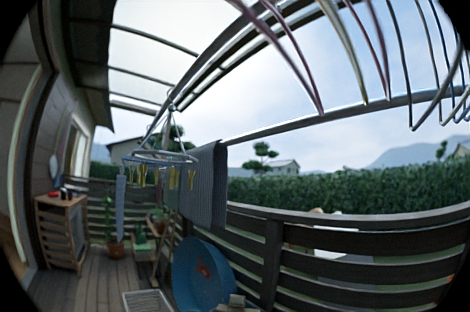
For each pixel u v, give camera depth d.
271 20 0.845
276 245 0.594
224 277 0.693
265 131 0.474
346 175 2.100
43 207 0.646
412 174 1.195
